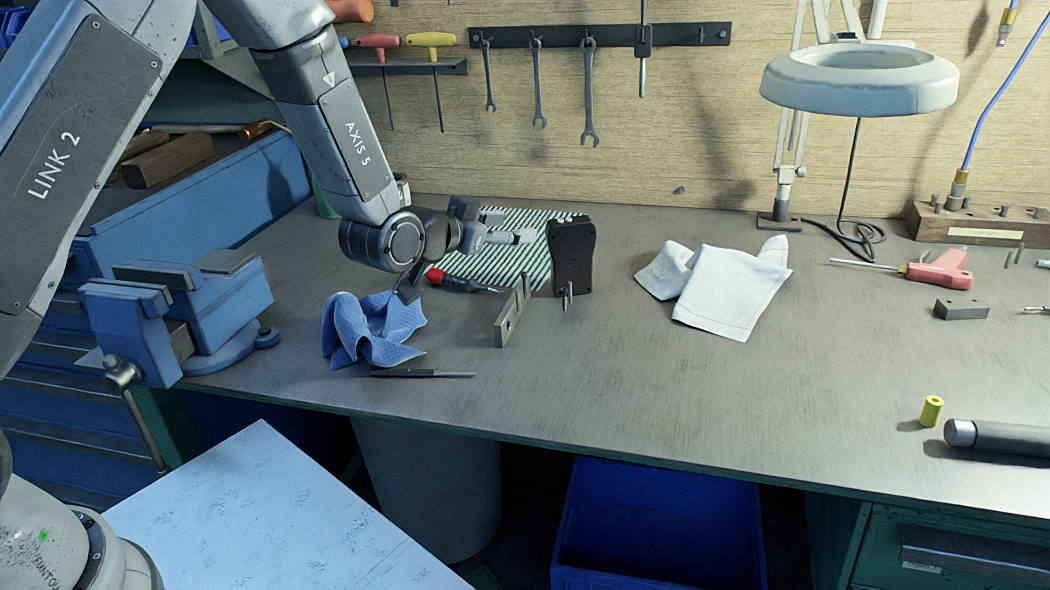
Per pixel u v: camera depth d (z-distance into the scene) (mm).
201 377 930
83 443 1311
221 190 1315
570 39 1226
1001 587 745
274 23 432
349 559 679
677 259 1044
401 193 1379
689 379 857
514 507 1555
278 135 1469
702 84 1204
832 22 1094
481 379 885
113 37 358
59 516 416
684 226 1258
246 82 1407
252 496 764
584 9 1196
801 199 1260
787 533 1442
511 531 1495
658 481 1450
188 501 763
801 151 1157
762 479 765
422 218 609
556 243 1005
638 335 951
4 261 343
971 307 924
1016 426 699
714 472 781
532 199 1424
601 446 761
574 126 1315
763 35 1134
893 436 744
